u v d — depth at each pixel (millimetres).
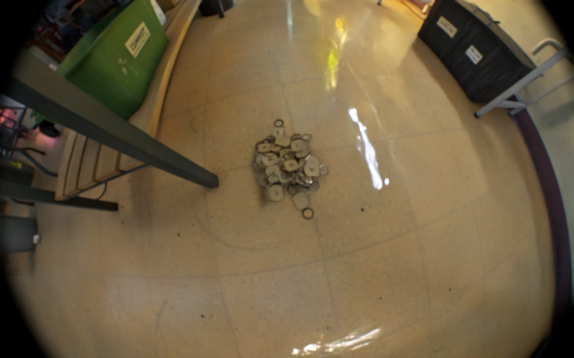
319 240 397
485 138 462
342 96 509
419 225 393
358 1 771
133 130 163
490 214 381
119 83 173
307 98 509
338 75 537
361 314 339
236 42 625
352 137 467
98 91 147
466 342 263
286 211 418
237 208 424
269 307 354
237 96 523
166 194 440
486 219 378
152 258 387
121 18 134
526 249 319
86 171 211
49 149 579
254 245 398
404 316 326
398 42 616
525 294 262
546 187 352
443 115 489
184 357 300
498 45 269
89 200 316
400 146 457
